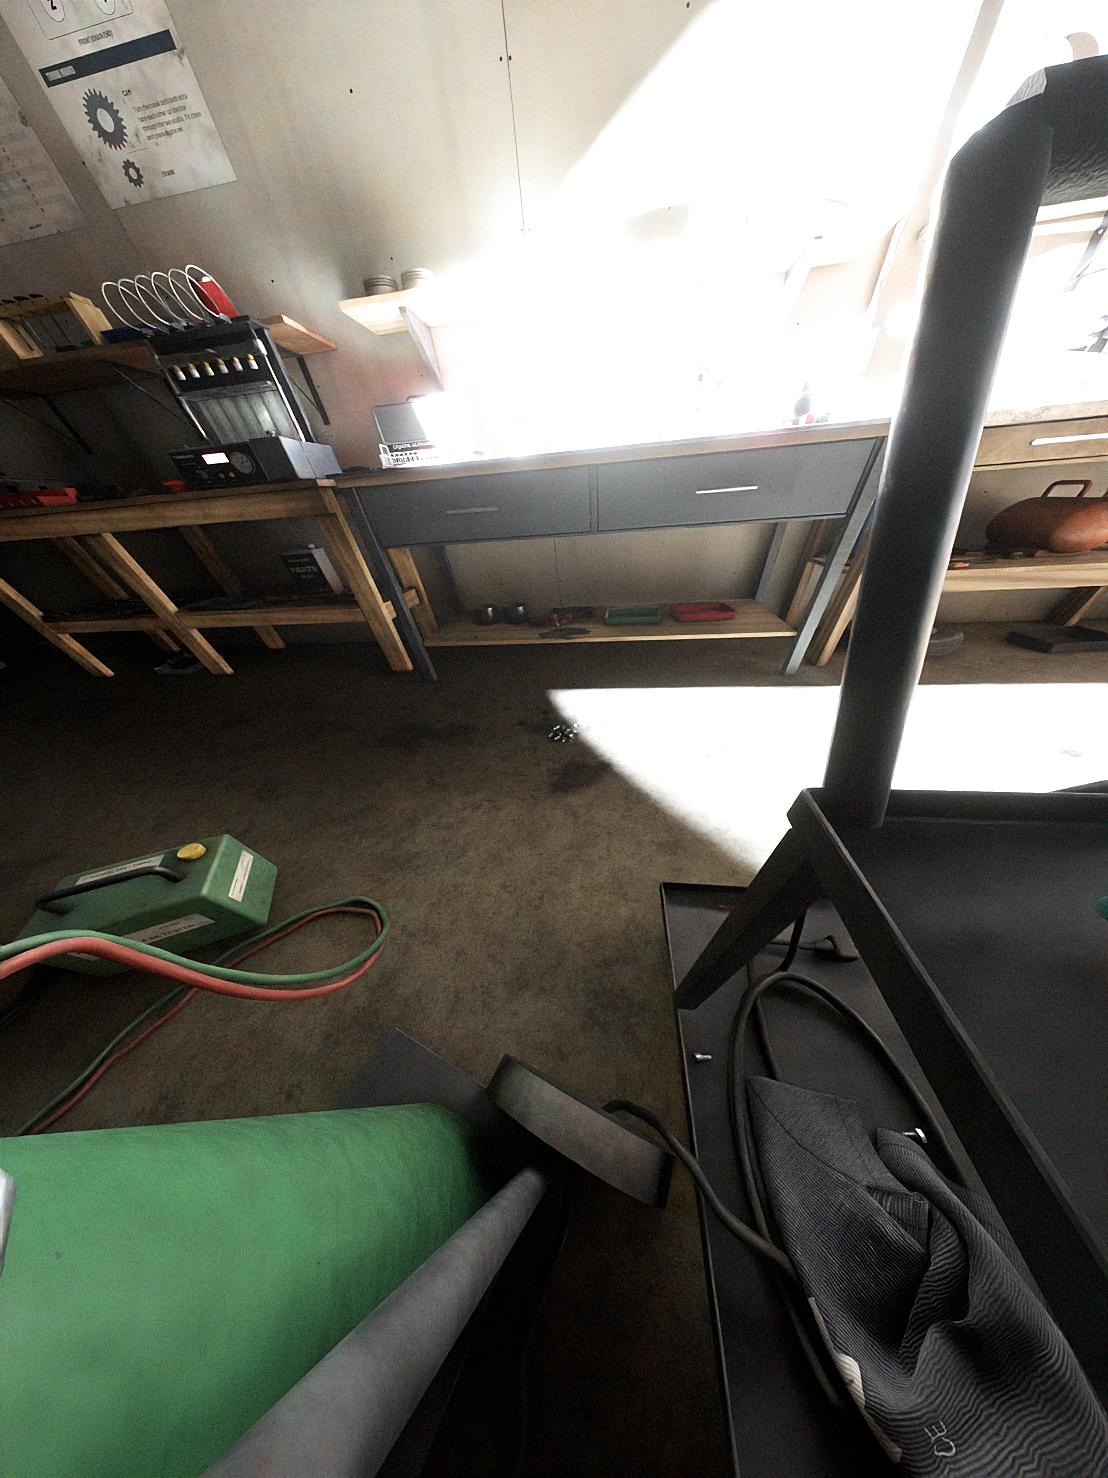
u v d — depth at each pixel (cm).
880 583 12.8
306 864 83.8
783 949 51.0
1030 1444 22.9
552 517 113.3
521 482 107.4
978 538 153.2
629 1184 32.2
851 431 91.0
